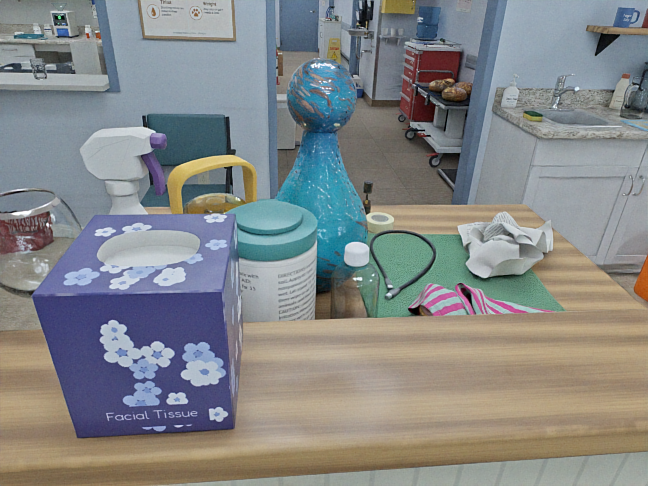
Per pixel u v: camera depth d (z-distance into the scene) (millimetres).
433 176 4305
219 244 336
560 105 2818
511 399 381
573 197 2522
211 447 332
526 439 355
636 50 2732
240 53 2525
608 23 2643
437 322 467
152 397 322
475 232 836
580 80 2784
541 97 2786
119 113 2610
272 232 476
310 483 426
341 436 344
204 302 289
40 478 322
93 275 295
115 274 297
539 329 463
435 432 350
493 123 2813
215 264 312
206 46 2492
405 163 4604
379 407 369
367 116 6269
